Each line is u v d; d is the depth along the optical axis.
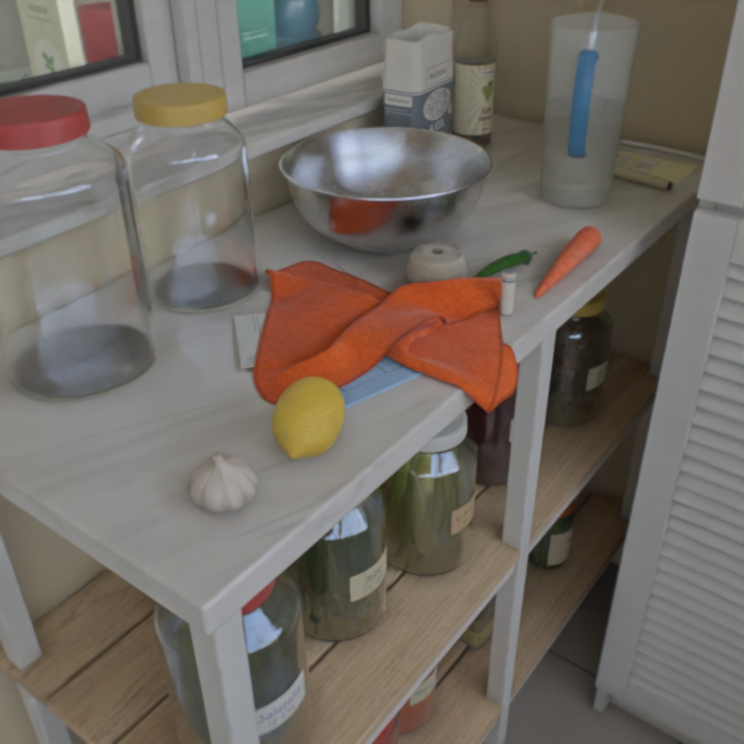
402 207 0.939
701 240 0.974
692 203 1.212
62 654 1.022
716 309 1.000
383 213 0.943
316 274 0.994
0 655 1.022
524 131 1.442
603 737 1.440
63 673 0.999
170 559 0.614
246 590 0.609
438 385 0.799
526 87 1.476
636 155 1.332
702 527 1.163
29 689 0.988
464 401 0.805
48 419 0.760
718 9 1.239
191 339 0.875
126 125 1.052
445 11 1.373
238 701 0.690
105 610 1.078
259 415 0.762
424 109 1.200
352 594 0.987
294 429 0.679
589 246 1.009
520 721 1.467
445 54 1.212
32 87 0.980
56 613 1.075
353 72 1.358
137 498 0.670
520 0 1.414
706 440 1.090
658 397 1.101
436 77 1.206
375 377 0.806
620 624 1.325
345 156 1.140
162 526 0.643
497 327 0.885
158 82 1.101
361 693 0.972
